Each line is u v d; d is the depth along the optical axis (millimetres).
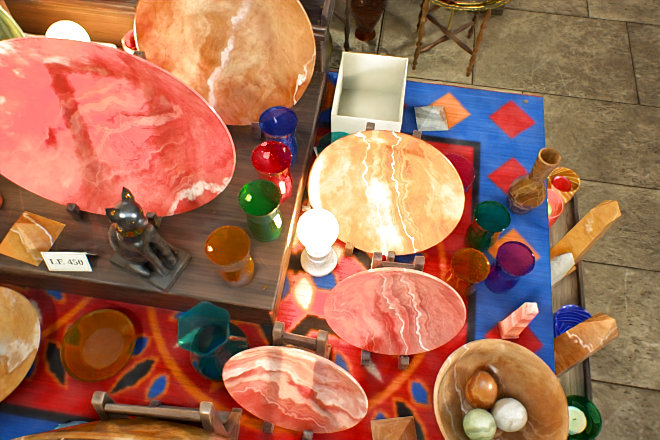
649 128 2074
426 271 851
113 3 864
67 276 732
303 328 806
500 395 747
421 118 989
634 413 1562
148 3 720
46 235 749
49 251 749
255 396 711
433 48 2285
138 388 763
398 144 736
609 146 2032
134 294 778
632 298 1735
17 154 734
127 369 776
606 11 2397
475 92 1034
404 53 2270
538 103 1021
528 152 965
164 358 784
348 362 781
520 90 2175
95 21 912
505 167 949
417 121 996
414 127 993
